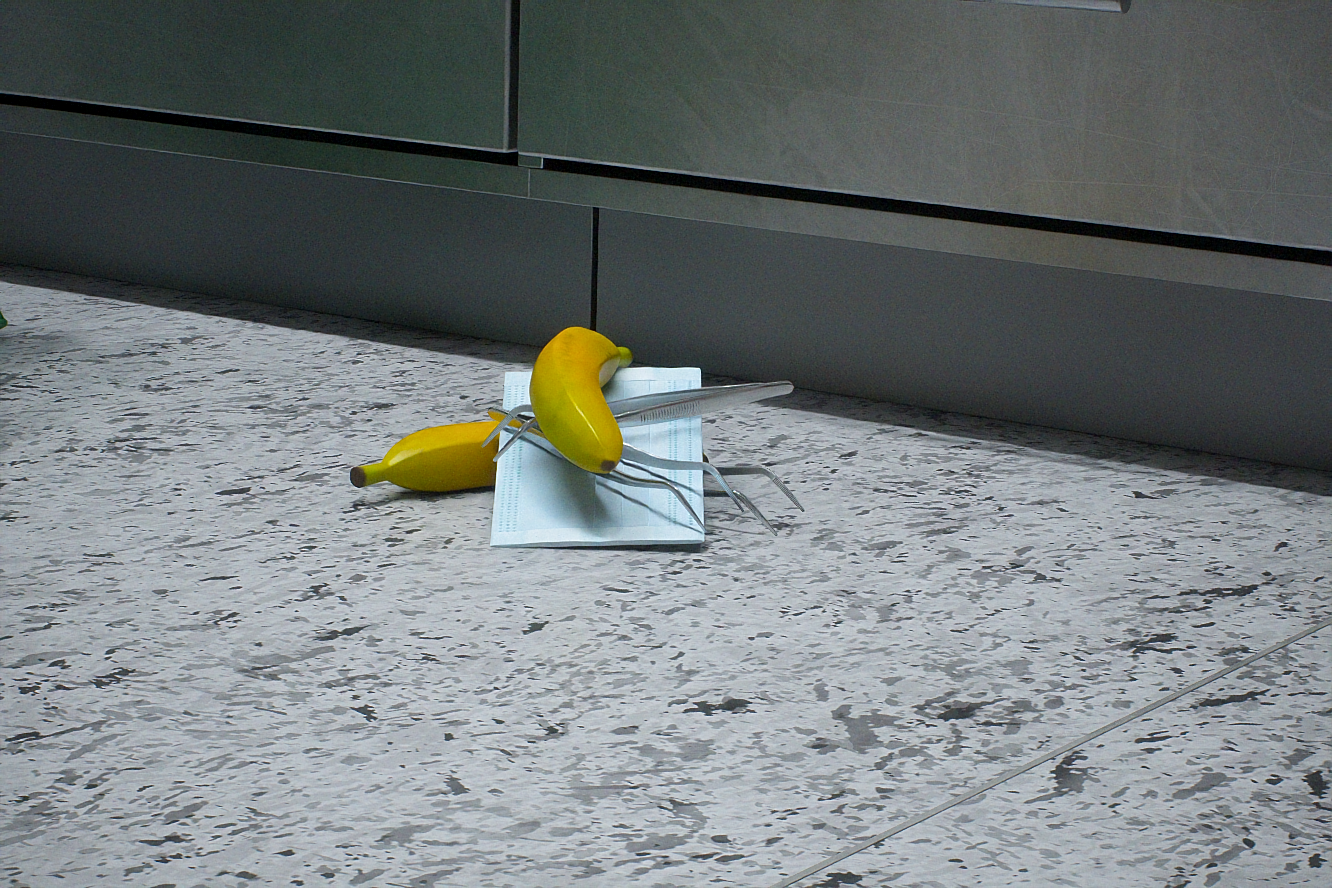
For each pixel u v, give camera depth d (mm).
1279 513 1662
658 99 1859
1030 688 1348
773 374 1945
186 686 1317
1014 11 1725
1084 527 1621
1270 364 1767
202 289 2186
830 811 1189
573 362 1598
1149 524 1631
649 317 1988
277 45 2008
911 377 1892
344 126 1989
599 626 1421
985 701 1328
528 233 2029
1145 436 1815
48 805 1171
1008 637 1422
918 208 1821
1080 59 1708
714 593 1480
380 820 1166
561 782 1213
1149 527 1625
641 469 1605
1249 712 1324
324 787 1200
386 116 1969
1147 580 1524
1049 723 1302
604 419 1552
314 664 1353
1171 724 1305
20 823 1152
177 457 1715
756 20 1815
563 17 1886
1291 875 1137
